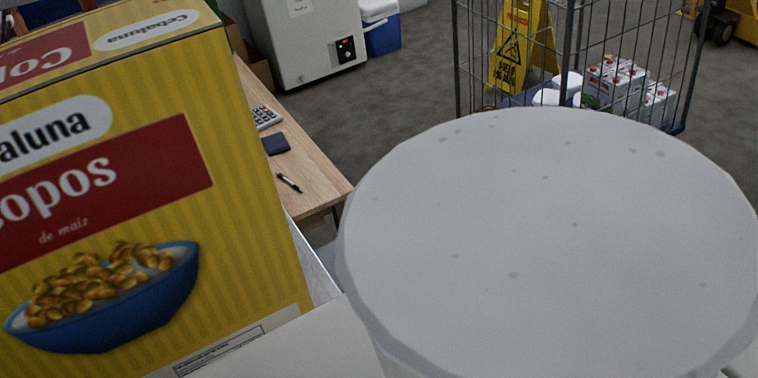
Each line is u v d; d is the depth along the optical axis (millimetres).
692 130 2865
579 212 128
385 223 134
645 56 3463
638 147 143
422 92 3477
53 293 272
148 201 271
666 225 122
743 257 113
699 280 110
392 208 137
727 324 102
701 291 108
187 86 250
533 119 158
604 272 115
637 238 120
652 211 126
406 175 146
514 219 129
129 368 320
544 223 127
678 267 113
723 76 3202
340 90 3623
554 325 107
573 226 125
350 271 123
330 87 3668
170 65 242
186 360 338
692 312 105
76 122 236
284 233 321
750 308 104
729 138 2782
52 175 242
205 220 292
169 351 328
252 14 3547
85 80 229
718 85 3139
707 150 2735
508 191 137
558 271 116
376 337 112
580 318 107
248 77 2271
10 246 249
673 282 111
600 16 3937
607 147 145
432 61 3757
